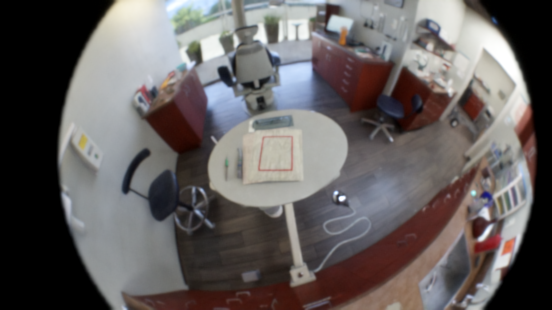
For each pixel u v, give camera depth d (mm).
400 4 754
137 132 868
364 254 896
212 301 536
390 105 1439
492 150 678
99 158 309
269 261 1081
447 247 332
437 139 1832
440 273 358
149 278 438
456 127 2074
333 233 1207
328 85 2460
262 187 591
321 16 2107
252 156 664
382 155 1658
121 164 605
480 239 264
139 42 606
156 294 378
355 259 879
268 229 1242
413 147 1728
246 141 714
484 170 472
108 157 447
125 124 681
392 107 1423
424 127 1969
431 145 1756
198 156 1669
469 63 872
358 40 1823
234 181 604
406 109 1608
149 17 547
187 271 917
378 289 312
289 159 653
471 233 317
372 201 1362
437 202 922
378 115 2052
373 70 1478
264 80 1632
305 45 3905
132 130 789
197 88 1725
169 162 1414
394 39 1190
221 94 2402
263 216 1307
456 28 630
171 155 1490
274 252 1128
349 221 1269
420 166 1560
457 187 775
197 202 1348
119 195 513
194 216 1174
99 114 312
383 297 289
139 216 684
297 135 730
